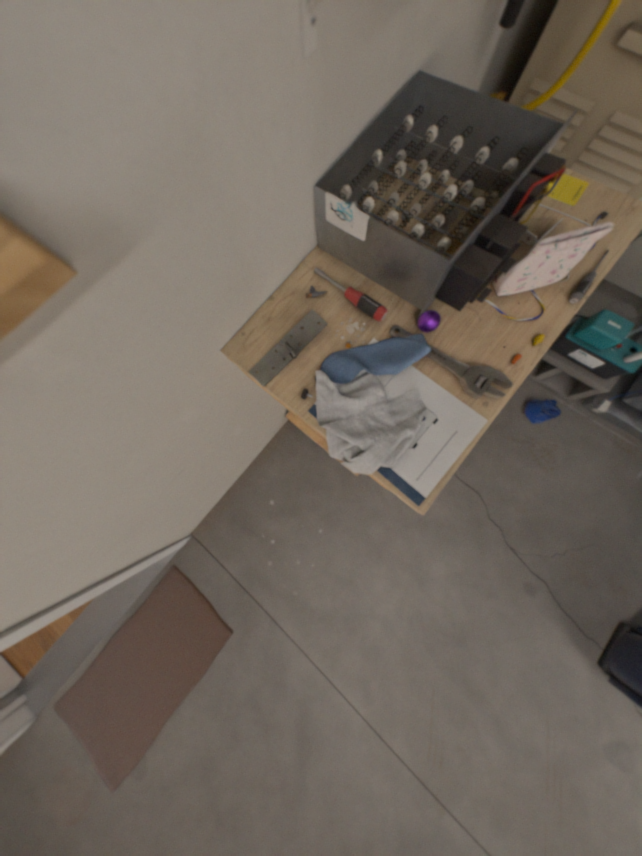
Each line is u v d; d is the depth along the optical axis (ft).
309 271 1.795
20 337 0.879
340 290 1.750
